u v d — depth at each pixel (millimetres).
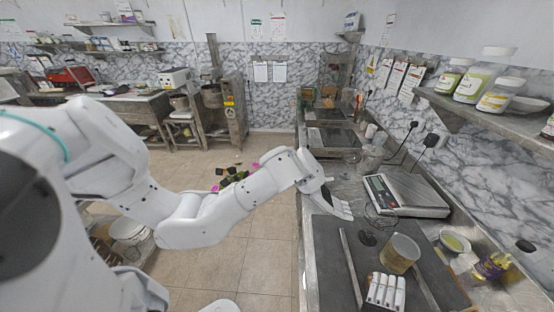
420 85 1019
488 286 572
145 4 2270
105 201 331
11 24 2505
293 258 1476
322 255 619
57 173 207
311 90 1842
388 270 579
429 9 975
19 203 152
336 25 2266
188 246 394
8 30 2553
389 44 1364
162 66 2703
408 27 1147
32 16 2432
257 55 2521
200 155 2735
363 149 965
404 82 1089
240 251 1524
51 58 2738
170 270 1402
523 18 575
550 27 514
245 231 1679
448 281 553
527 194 549
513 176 584
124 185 337
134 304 353
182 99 2431
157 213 372
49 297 166
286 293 1277
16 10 2404
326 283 549
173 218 374
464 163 748
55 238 175
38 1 2328
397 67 1167
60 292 179
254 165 2472
